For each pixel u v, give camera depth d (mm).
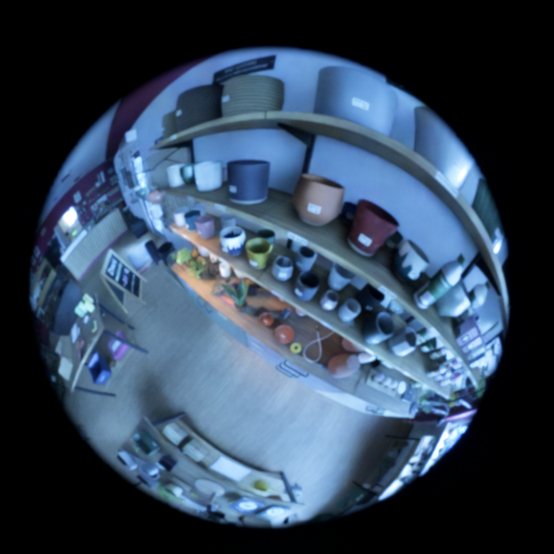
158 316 1727
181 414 1002
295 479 640
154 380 1229
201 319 1803
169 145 478
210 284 1087
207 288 1065
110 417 570
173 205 1281
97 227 1800
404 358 494
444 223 242
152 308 1777
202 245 799
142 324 1609
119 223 2460
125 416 741
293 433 1096
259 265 695
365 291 589
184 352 1525
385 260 385
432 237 319
